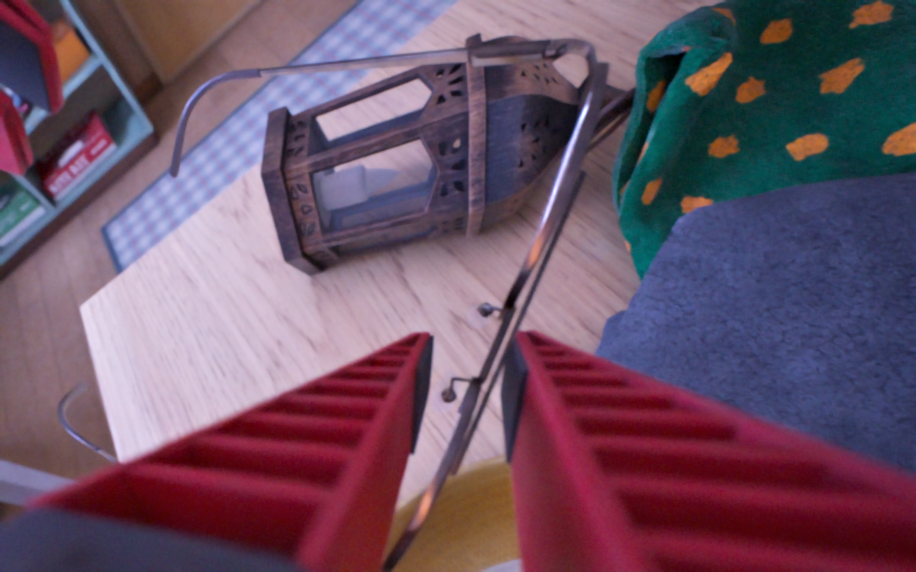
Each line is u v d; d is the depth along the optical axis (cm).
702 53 14.5
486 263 22.0
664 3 22.3
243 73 12.7
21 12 7.2
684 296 14.4
